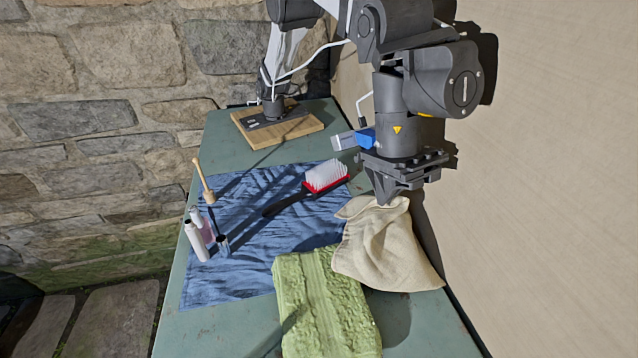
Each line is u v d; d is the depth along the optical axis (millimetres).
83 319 1310
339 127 805
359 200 542
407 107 323
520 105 266
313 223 527
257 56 911
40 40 779
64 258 1289
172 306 411
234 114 846
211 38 856
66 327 1285
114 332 1261
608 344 220
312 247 485
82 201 1123
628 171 192
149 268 1451
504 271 316
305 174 640
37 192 1069
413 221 521
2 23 747
